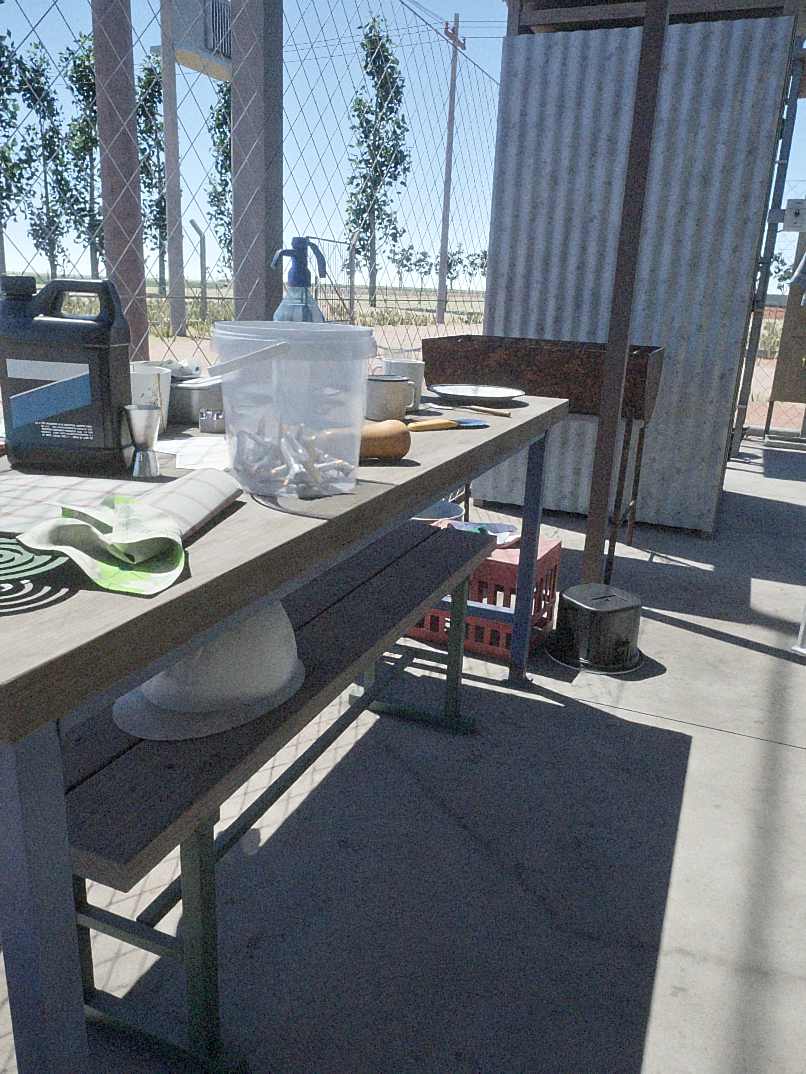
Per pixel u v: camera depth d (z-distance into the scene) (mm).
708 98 3161
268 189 2062
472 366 2961
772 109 3090
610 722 2009
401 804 1653
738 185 3197
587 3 3468
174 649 719
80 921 1096
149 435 1020
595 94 3305
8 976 638
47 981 629
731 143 3173
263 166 2032
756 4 3044
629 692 2166
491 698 2101
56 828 612
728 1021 1187
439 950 1291
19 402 1013
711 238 3279
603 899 1417
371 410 1541
